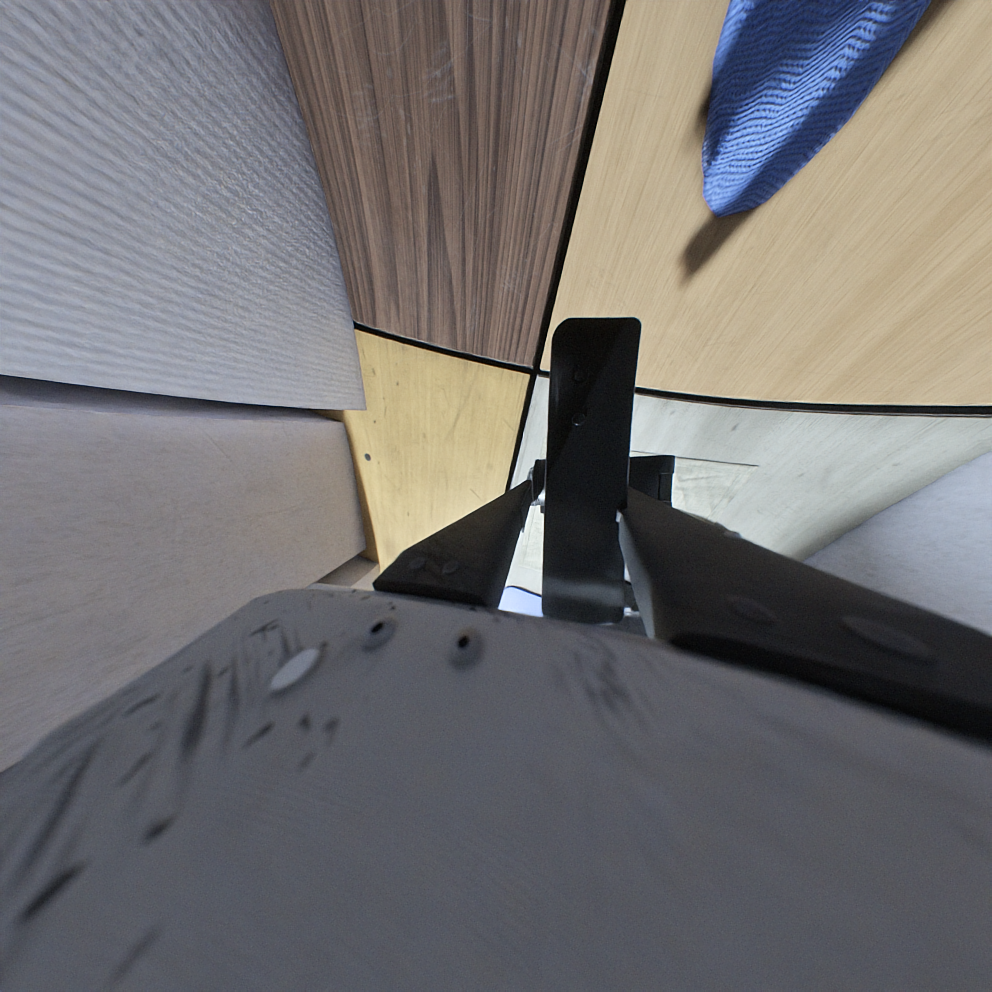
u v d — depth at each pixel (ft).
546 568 0.285
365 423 1.077
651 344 0.693
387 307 0.849
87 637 0.729
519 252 0.696
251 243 0.668
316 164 0.770
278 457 0.905
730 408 0.710
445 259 0.750
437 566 0.198
